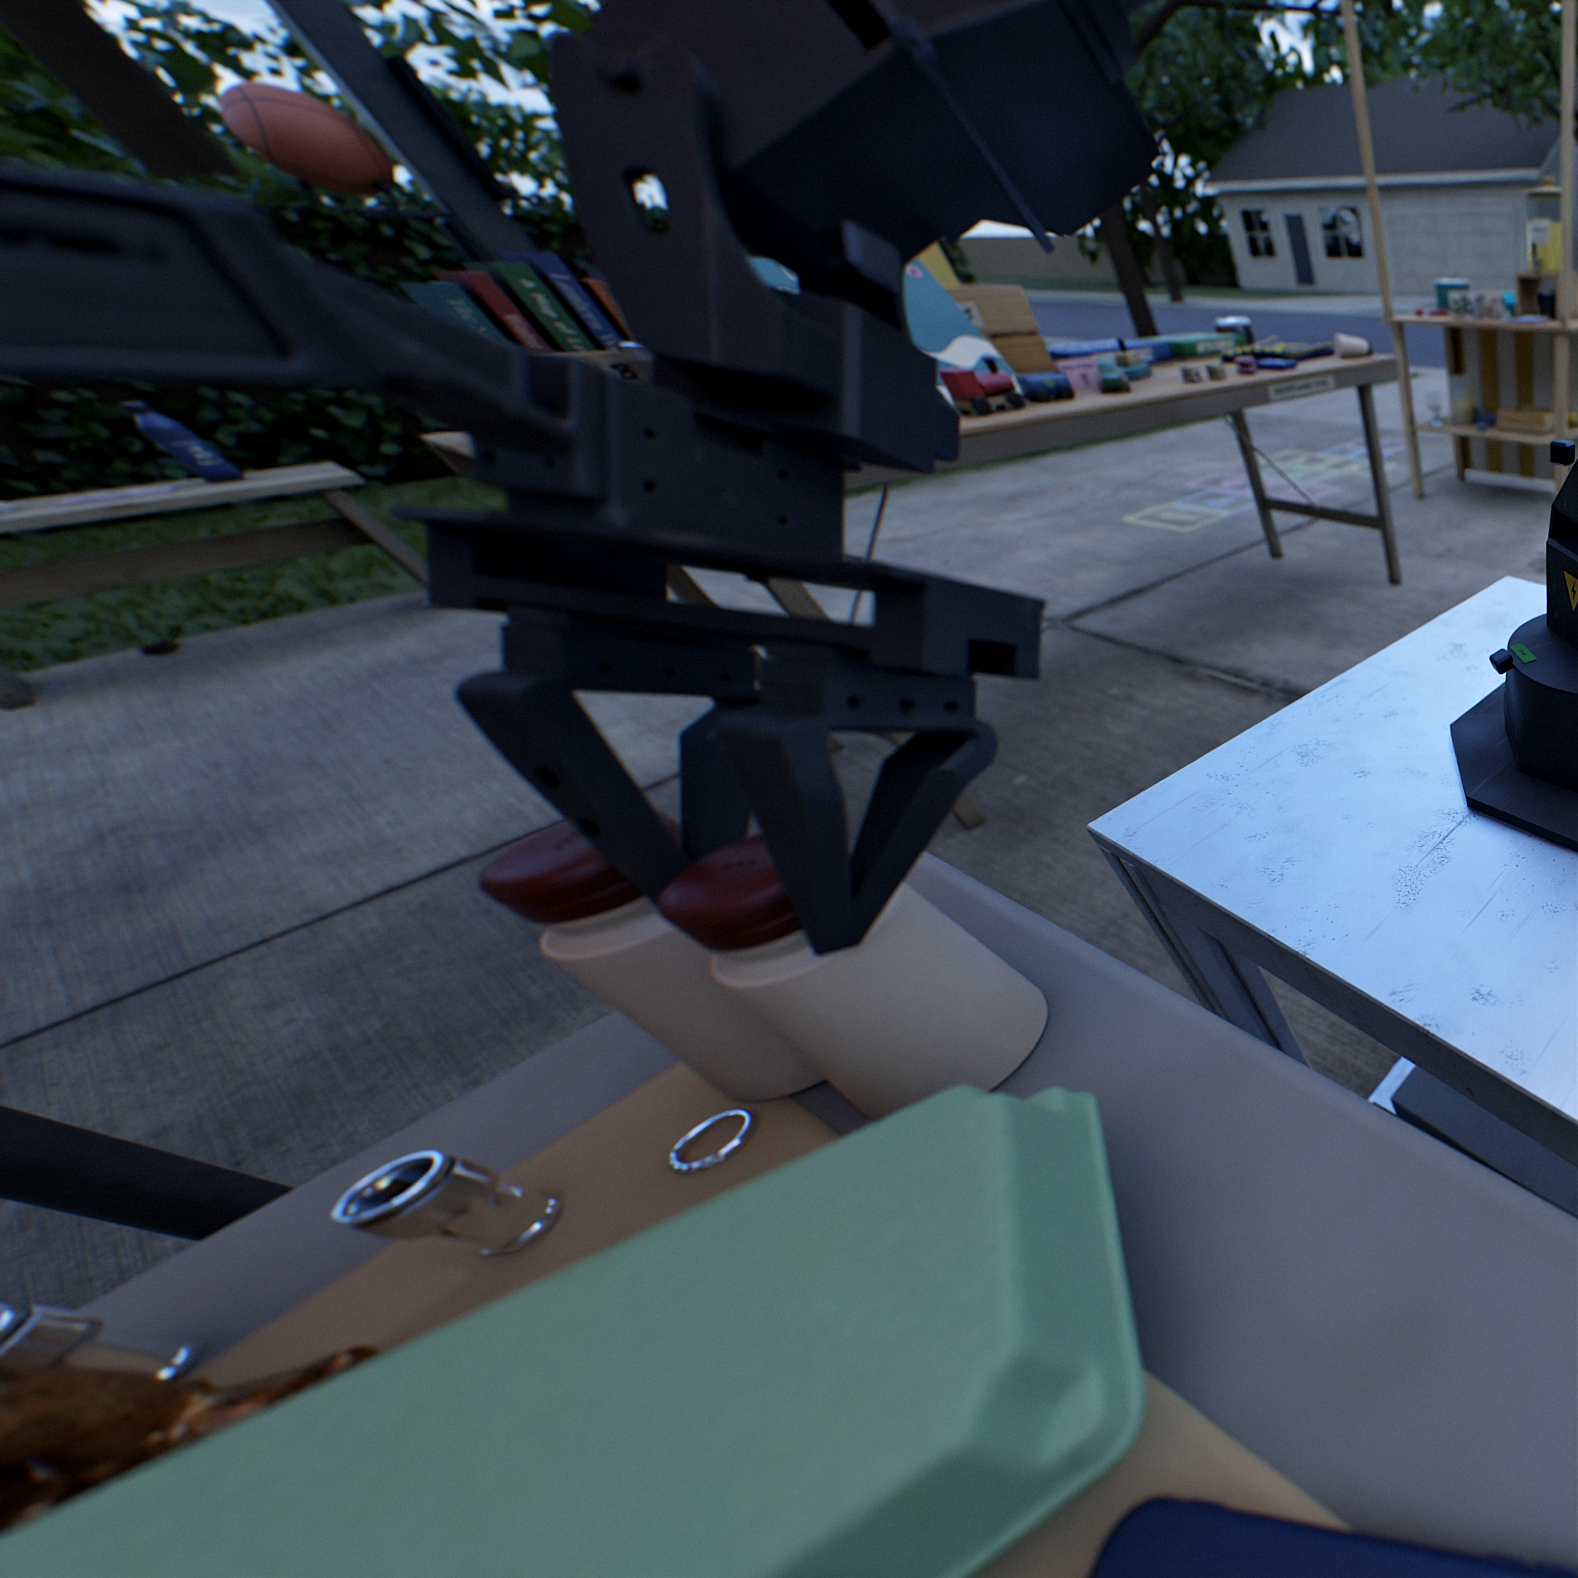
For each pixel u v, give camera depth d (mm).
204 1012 1067
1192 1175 224
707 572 2547
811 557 149
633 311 149
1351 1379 184
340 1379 130
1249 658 2032
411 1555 112
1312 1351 188
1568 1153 293
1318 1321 194
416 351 120
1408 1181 223
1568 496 374
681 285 149
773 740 155
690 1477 119
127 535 2788
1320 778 436
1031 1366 138
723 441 165
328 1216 213
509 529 158
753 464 167
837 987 200
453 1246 206
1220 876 366
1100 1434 145
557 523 146
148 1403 160
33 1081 977
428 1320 192
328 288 118
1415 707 505
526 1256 205
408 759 1600
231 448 3112
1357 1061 1016
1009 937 302
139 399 2923
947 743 199
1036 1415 139
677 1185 220
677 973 209
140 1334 179
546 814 1448
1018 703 1819
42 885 1277
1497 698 500
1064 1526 162
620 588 195
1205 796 420
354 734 1681
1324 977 324
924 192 181
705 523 160
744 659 202
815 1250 147
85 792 1495
